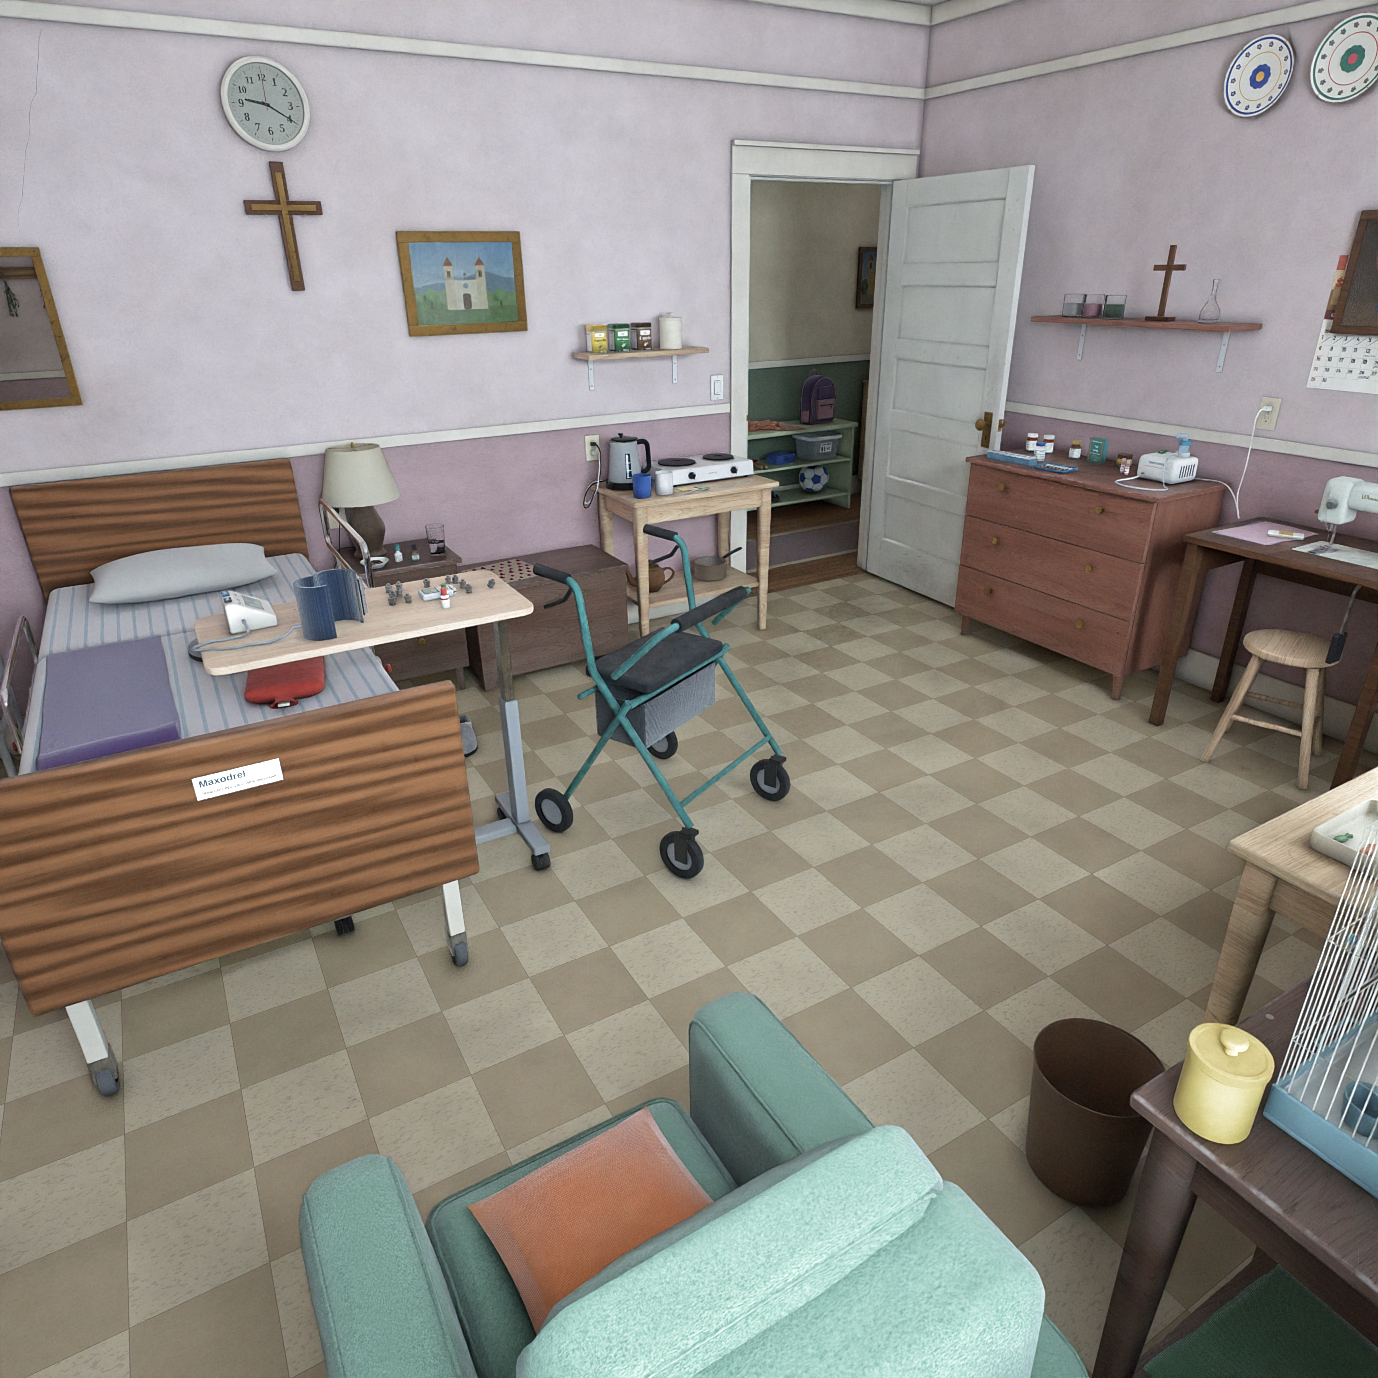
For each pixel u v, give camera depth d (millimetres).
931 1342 777
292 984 2360
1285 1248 1013
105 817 1746
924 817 3026
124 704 2395
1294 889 1551
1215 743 3294
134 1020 2254
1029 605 4039
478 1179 1849
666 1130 1448
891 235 4642
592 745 3512
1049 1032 1849
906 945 2462
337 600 2335
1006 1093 2021
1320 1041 1075
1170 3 3413
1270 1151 1026
